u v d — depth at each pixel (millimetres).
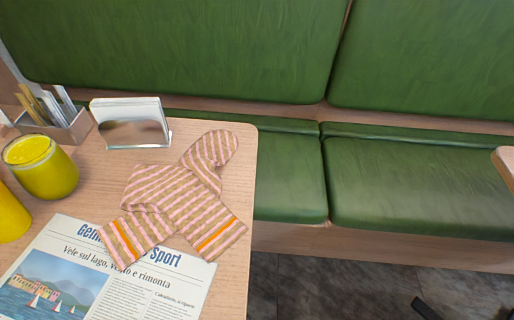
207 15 834
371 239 964
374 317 1041
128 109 488
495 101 962
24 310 357
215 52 912
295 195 841
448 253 1004
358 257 1097
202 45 899
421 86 943
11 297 366
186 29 867
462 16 786
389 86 952
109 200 474
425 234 831
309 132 1043
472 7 770
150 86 1024
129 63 962
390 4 779
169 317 358
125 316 357
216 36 875
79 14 858
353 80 946
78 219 443
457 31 814
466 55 860
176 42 898
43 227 438
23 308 358
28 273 386
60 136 531
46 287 376
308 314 1039
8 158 401
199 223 446
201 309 367
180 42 897
